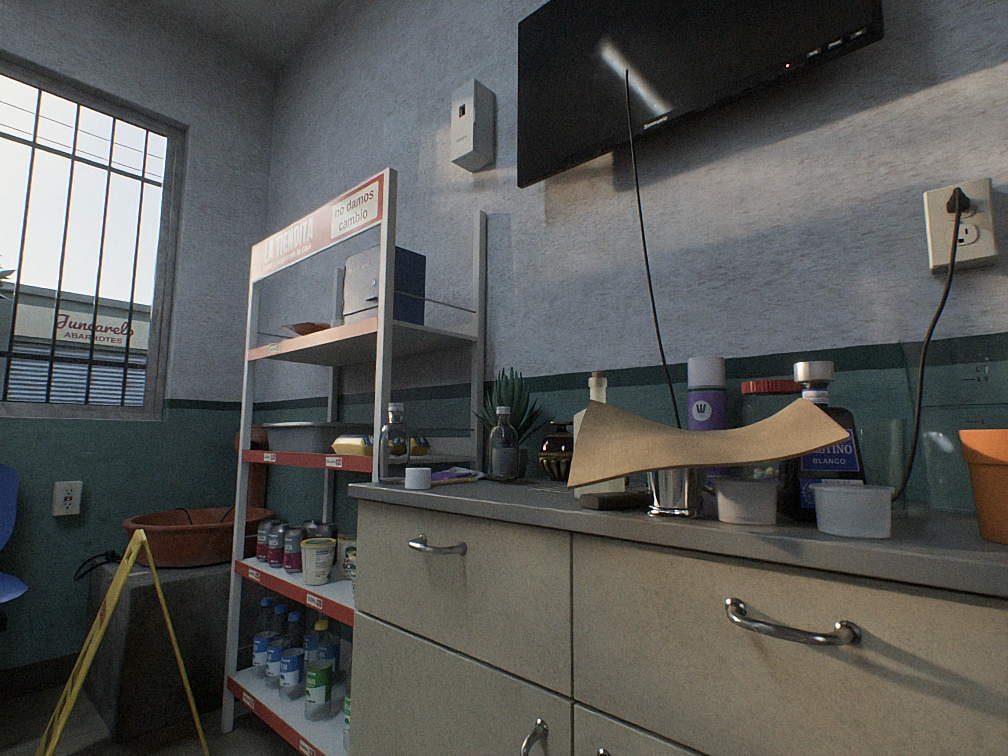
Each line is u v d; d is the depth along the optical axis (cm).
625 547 60.7
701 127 104.3
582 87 114.1
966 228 72.3
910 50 81.9
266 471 222.2
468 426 142.2
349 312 131.3
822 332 86.7
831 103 88.8
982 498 46.5
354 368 184.2
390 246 118.8
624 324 112.2
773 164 94.3
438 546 82.5
